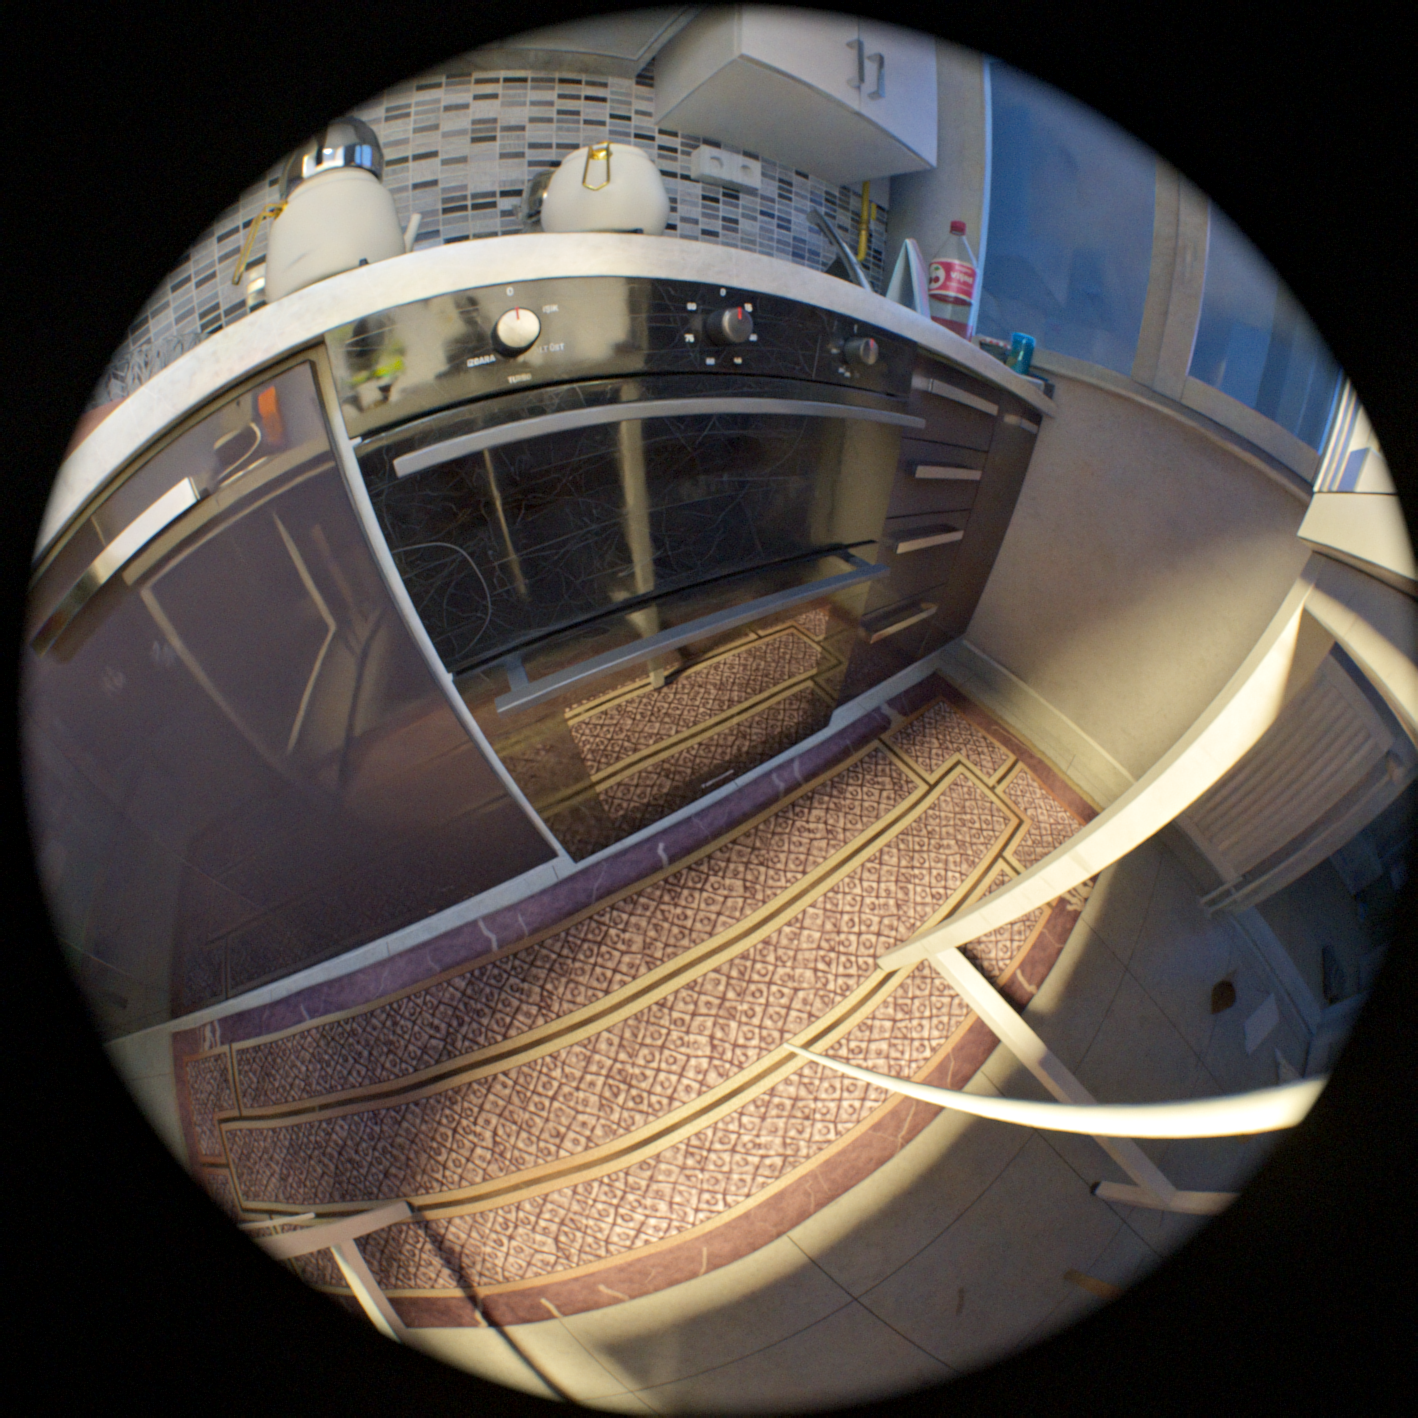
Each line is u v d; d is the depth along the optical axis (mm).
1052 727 997
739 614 400
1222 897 491
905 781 891
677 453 296
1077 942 569
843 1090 446
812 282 229
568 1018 526
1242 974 328
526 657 341
